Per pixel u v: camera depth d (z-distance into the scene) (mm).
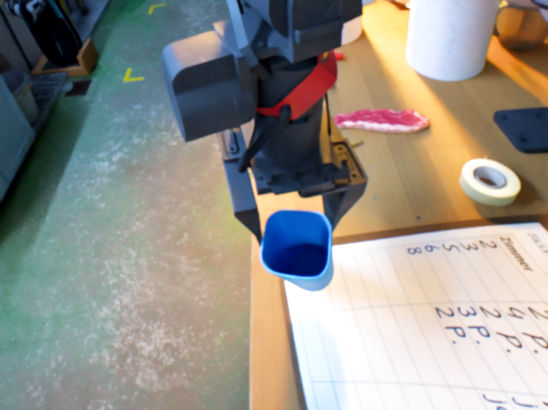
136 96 2037
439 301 333
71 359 1026
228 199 1352
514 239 353
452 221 388
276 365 338
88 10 3077
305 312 366
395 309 340
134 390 915
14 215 1582
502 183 392
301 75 251
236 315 1007
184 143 1655
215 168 1490
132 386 925
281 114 263
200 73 252
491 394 277
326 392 306
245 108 258
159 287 1150
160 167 1583
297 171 302
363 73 638
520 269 333
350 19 231
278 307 383
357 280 374
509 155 428
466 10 487
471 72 539
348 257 398
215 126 262
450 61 538
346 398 298
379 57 656
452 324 316
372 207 440
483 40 510
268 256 344
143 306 1110
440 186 428
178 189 1460
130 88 2112
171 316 1060
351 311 352
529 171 405
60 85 2284
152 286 1159
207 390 870
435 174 443
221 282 1104
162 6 2833
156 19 2692
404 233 397
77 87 2285
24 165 1837
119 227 1391
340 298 366
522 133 435
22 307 1210
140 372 949
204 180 1458
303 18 216
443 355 301
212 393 862
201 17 2525
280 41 244
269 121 290
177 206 1396
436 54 548
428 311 329
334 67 259
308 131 286
